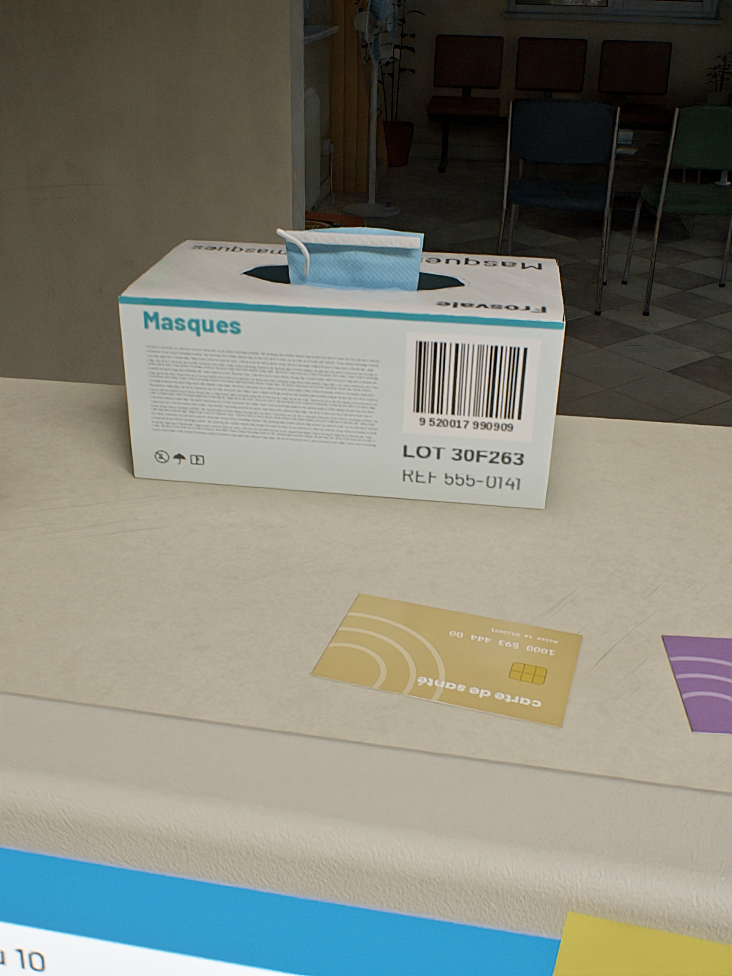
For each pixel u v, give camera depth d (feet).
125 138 5.988
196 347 1.484
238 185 6.026
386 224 18.541
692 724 1.102
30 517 1.480
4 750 0.627
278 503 1.532
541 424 1.468
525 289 1.531
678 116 12.972
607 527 1.487
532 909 0.558
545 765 1.045
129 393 1.531
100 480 1.588
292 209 6.056
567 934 0.554
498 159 24.482
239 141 5.912
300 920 0.588
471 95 23.954
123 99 5.890
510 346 1.423
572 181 14.708
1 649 1.200
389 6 17.784
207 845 0.583
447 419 1.484
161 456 1.572
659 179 22.941
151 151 6.002
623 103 23.053
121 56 5.786
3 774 0.609
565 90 23.246
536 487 1.513
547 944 0.563
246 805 0.590
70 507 1.509
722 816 0.595
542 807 0.597
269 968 0.605
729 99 23.272
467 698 1.134
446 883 0.563
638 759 1.056
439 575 1.363
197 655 1.198
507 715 1.110
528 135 13.411
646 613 1.293
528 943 0.565
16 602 1.287
